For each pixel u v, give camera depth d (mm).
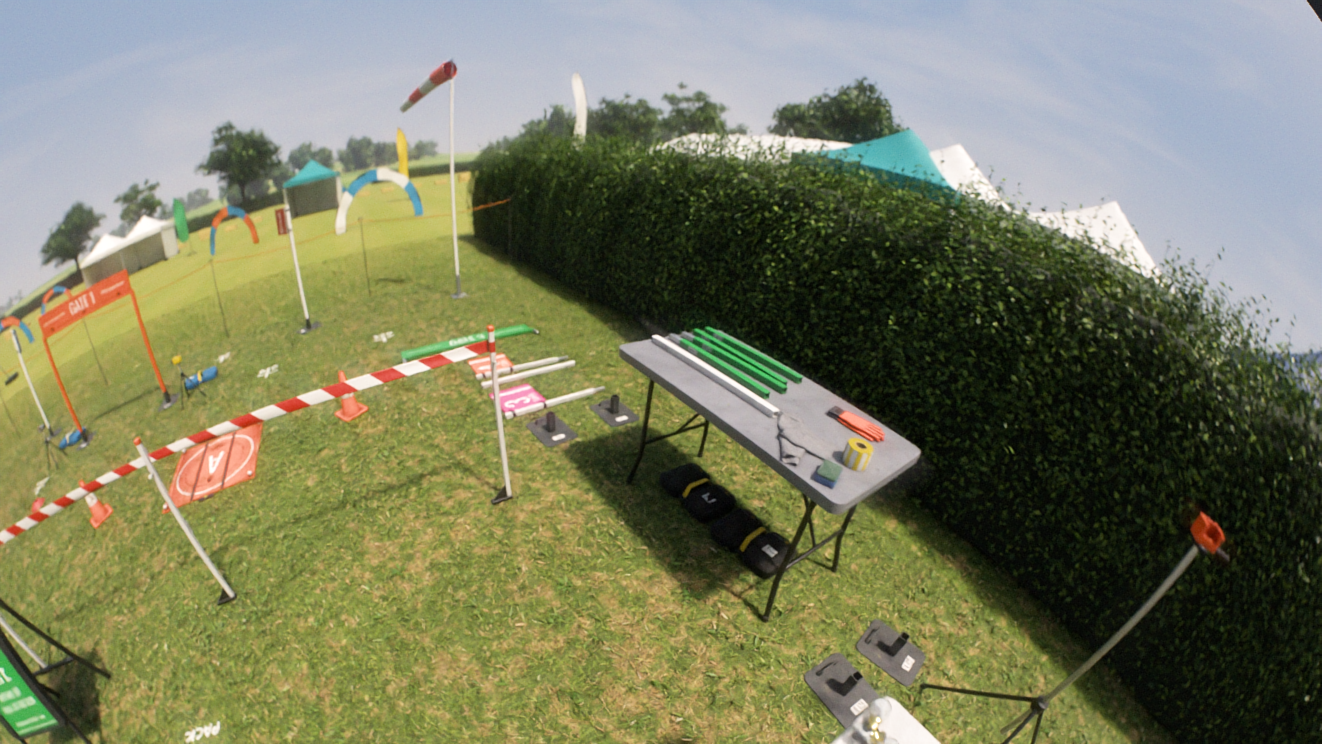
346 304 4608
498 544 2001
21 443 1963
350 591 1686
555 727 1382
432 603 1710
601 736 1374
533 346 3718
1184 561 546
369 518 2031
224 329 4167
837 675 1592
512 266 5941
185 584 1494
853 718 1445
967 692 1279
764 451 1439
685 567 1995
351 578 1739
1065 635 1689
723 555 2047
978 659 1622
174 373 3212
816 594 1916
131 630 1200
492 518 2125
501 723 1367
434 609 1690
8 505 1333
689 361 1880
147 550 1569
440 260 6292
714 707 1486
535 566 1926
